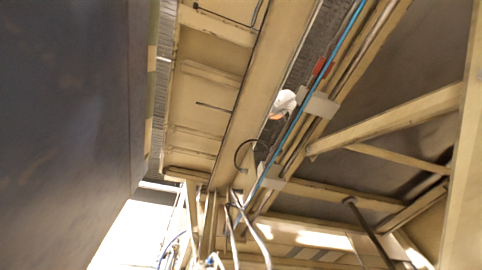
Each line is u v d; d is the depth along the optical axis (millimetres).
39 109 188
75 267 342
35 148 195
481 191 170
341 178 646
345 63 382
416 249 847
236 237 525
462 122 194
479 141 179
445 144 572
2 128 158
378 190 694
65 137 233
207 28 445
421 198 672
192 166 812
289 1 390
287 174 570
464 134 191
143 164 608
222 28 446
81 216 318
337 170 622
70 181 265
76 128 249
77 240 325
